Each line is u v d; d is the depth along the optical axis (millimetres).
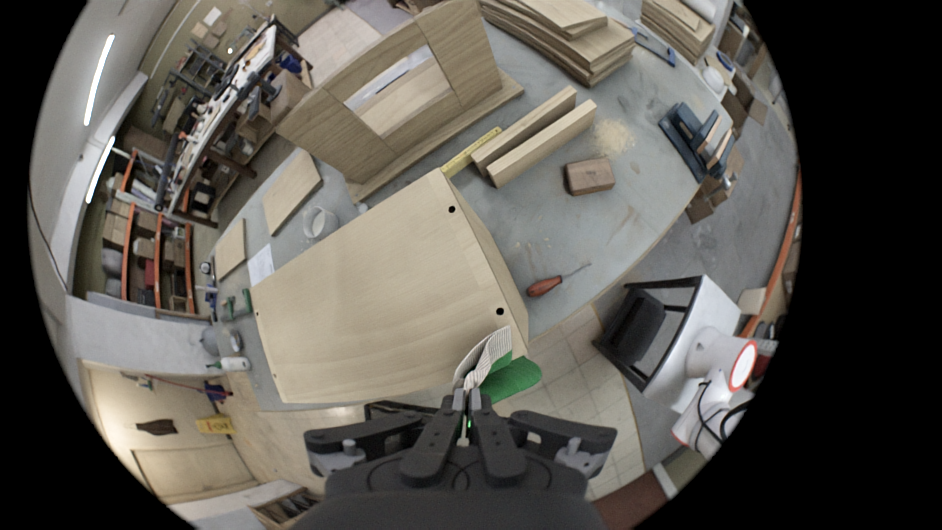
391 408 1126
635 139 421
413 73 734
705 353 171
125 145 2049
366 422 83
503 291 214
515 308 242
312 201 779
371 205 676
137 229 2109
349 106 839
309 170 806
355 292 254
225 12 2255
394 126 577
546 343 1028
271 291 311
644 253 366
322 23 3246
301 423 1426
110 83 870
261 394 678
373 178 675
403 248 245
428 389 1190
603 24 397
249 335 773
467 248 220
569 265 440
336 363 239
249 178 2574
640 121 420
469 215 278
